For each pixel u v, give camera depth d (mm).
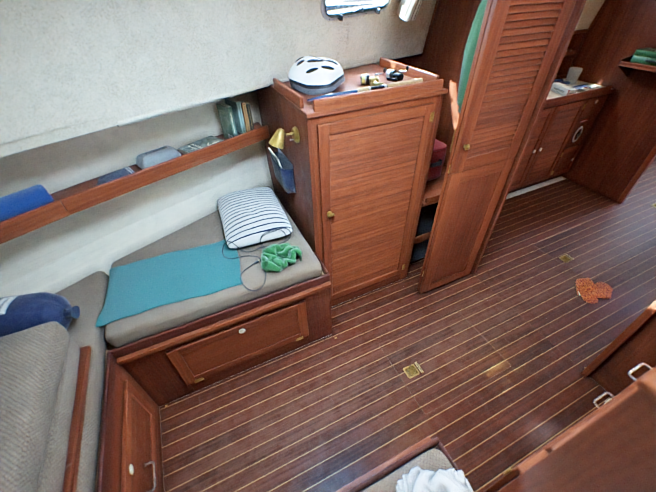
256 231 1634
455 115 2016
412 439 1495
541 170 3024
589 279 2217
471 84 1310
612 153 2885
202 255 1620
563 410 1578
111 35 1008
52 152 1306
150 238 1751
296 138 1403
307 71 1387
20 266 1376
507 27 1198
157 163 1490
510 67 1318
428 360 1797
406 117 1436
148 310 1365
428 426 1536
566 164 3157
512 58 1299
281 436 1517
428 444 1009
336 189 1516
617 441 475
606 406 813
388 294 2172
